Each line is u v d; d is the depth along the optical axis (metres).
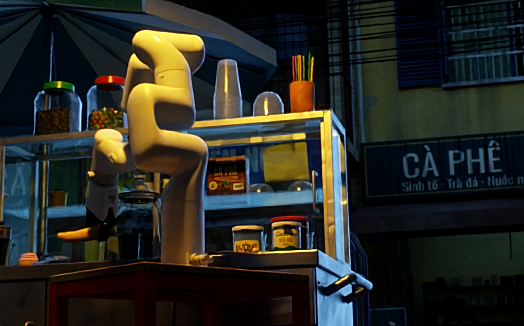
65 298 1.979
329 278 2.617
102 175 2.510
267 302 2.424
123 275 1.820
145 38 2.180
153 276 1.788
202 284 1.875
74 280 1.939
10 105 5.322
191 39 2.257
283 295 2.115
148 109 2.038
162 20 4.285
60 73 5.117
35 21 4.708
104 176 2.511
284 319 2.405
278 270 2.435
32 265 2.592
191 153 2.065
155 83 2.157
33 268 2.588
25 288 2.588
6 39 4.767
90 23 4.694
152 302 1.776
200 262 1.990
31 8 4.586
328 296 2.581
